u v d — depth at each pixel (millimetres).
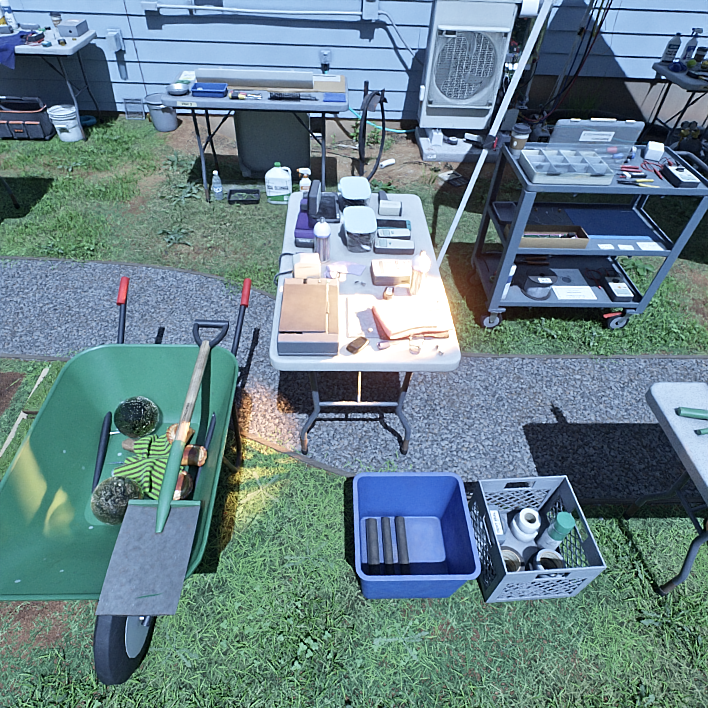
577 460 2138
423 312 1623
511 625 1657
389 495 1809
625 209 2665
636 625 1670
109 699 1468
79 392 1670
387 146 4397
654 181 2197
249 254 3156
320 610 1668
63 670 1513
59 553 1344
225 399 1675
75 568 1263
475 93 4369
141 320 2673
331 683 1518
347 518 1906
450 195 3799
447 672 1552
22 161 3974
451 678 1541
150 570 1190
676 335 2746
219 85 3136
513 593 1651
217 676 1523
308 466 2065
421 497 1824
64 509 1491
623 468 2118
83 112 4696
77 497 1544
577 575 1559
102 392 1740
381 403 1872
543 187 2088
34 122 4135
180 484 1572
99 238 3222
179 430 1435
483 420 2275
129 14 4129
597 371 2518
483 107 4143
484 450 2152
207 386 1775
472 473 2071
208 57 4367
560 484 1790
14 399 2256
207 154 4198
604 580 1773
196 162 3982
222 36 4253
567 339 2688
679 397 1428
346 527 1880
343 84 3330
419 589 1606
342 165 4142
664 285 3058
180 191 3694
